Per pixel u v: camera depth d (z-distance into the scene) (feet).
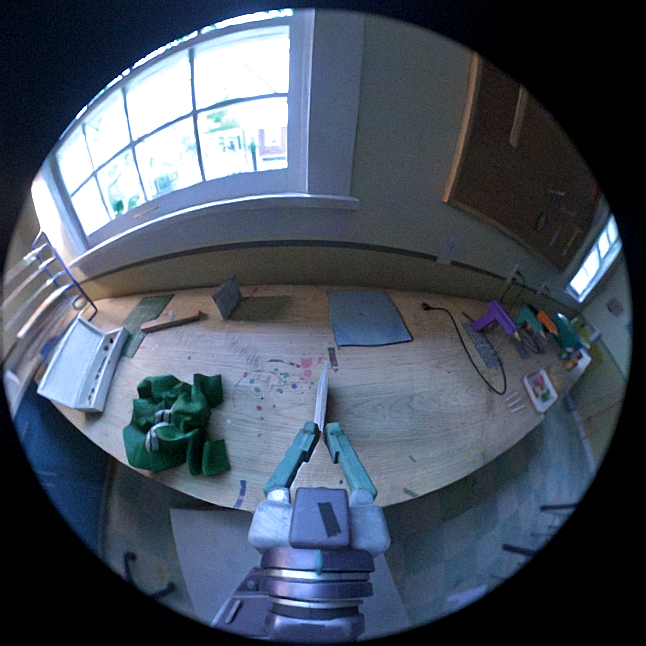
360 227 1.390
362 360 1.210
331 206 1.089
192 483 0.564
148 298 1.631
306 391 1.038
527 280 1.581
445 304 1.761
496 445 0.659
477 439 0.731
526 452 1.906
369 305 1.611
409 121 0.609
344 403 0.990
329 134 0.747
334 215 1.267
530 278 1.535
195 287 1.831
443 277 1.771
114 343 0.987
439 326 1.489
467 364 1.174
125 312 1.451
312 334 1.359
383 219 1.314
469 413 0.875
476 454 0.661
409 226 1.338
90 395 0.663
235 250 1.523
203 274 1.701
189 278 1.717
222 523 0.682
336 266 1.726
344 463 0.404
